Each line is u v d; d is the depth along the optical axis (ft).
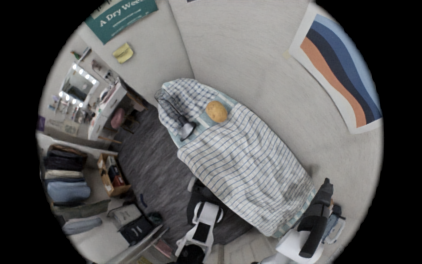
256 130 1.231
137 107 4.515
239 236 3.050
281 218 0.905
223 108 1.086
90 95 1.988
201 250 1.003
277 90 0.853
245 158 1.177
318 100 0.475
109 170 3.643
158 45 0.958
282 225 0.863
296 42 0.269
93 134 2.508
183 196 3.787
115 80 2.800
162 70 1.439
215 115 1.075
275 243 1.467
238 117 1.294
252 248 1.906
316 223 0.216
